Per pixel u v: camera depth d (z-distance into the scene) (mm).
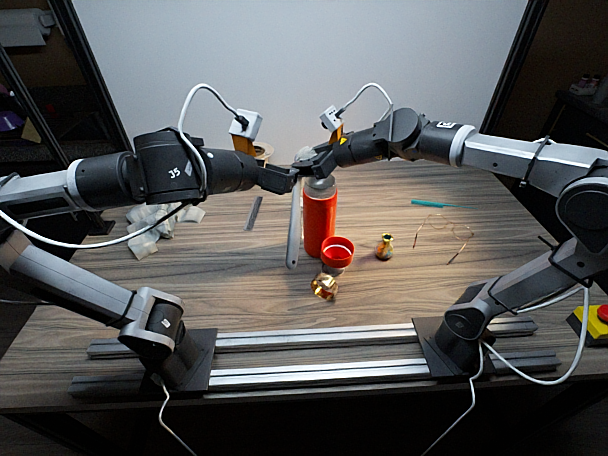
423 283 788
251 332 659
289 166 1233
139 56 958
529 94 1844
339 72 1020
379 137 479
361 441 1277
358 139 514
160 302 537
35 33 1427
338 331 658
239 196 1084
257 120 406
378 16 919
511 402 1378
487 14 928
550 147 358
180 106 1068
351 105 1096
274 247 892
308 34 942
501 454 1143
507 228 940
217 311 734
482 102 1111
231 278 809
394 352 652
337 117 534
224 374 593
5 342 1625
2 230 338
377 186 1119
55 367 635
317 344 655
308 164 553
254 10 894
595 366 622
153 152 300
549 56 1704
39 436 1299
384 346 663
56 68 1638
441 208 1018
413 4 903
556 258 379
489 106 1115
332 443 1273
